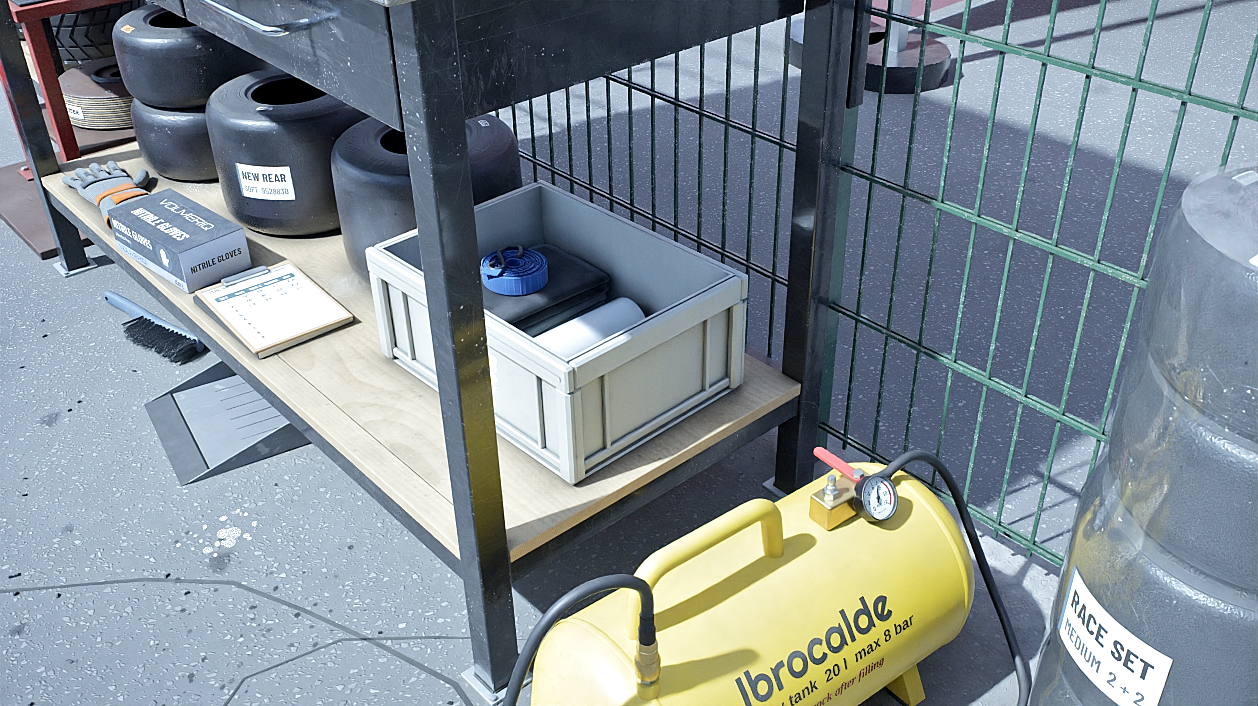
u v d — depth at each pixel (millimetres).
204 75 2001
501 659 1357
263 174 1846
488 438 1192
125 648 1449
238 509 1665
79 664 1429
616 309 1566
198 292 1748
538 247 1681
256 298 1730
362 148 1699
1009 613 1472
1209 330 840
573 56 1116
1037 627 1452
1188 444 888
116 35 2008
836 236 1523
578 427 1335
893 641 1212
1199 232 856
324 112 1832
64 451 1784
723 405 1512
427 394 1544
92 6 2225
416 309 1513
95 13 2739
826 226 1439
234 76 2032
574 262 1642
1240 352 822
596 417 1372
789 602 1162
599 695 1081
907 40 3085
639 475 1397
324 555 1582
